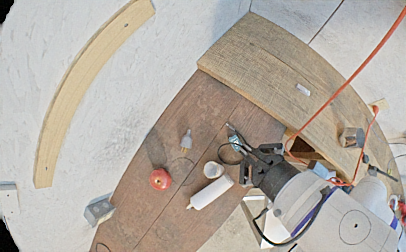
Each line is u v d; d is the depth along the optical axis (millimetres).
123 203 357
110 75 168
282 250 294
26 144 54
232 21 417
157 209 358
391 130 294
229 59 405
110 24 102
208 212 360
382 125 344
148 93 294
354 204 80
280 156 238
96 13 84
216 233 1218
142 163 387
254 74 395
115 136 260
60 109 95
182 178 380
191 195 370
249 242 1185
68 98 102
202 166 388
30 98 52
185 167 387
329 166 417
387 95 244
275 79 393
